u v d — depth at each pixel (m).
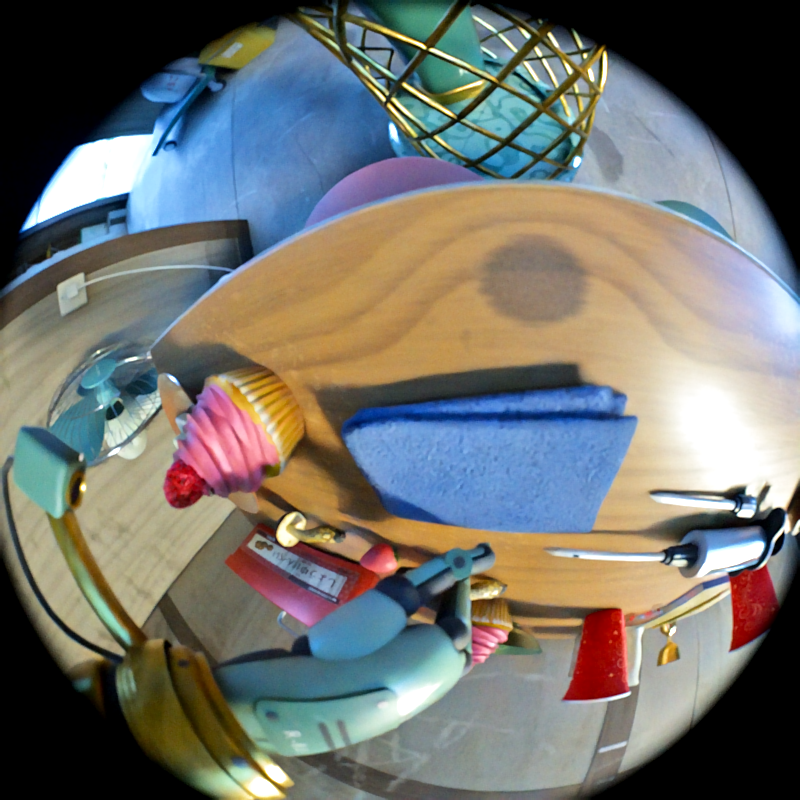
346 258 0.069
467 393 0.082
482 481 0.086
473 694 0.216
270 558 0.242
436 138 0.151
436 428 0.080
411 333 0.078
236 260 0.589
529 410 0.067
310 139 0.356
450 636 0.059
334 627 0.053
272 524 0.282
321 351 0.095
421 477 0.097
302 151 0.386
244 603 0.398
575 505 0.076
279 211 0.531
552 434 0.065
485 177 0.248
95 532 0.207
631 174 0.170
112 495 0.284
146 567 0.332
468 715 0.179
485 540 0.127
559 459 0.069
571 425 0.061
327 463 0.137
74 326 0.153
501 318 0.064
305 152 0.388
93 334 0.216
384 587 0.072
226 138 0.330
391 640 0.054
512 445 0.073
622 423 0.053
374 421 0.087
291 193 0.486
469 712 0.184
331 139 0.353
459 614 0.069
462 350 0.075
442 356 0.078
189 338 0.130
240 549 0.257
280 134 0.341
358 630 0.053
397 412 0.086
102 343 0.248
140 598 0.271
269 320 0.095
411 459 0.093
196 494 0.074
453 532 0.132
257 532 0.283
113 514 0.276
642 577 0.100
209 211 0.568
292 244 0.071
